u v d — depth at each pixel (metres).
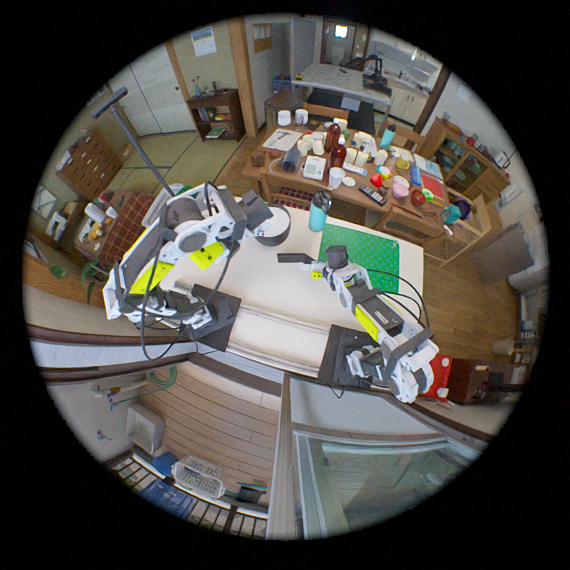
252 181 1.141
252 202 0.280
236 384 1.327
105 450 0.628
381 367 0.345
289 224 0.680
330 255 0.481
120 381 1.018
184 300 0.483
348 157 1.013
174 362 1.163
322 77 1.480
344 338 0.660
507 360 1.199
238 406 1.272
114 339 0.570
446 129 1.063
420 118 1.527
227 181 1.907
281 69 1.812
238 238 0.282
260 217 0.297
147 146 2.304
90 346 0.425
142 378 1.306
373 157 1.097
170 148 2.202
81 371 0.395
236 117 1.810
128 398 1.097
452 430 0.506
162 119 2.034
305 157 1.081
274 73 1.721
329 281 0.565
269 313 0.707
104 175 1.890
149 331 0.938
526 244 0.780
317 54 1.915
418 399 1.078
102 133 1.602
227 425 1.218
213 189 0.259
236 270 0.790
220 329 0.684
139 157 2.218
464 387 0.894
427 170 1.074
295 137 1.144
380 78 1.288
